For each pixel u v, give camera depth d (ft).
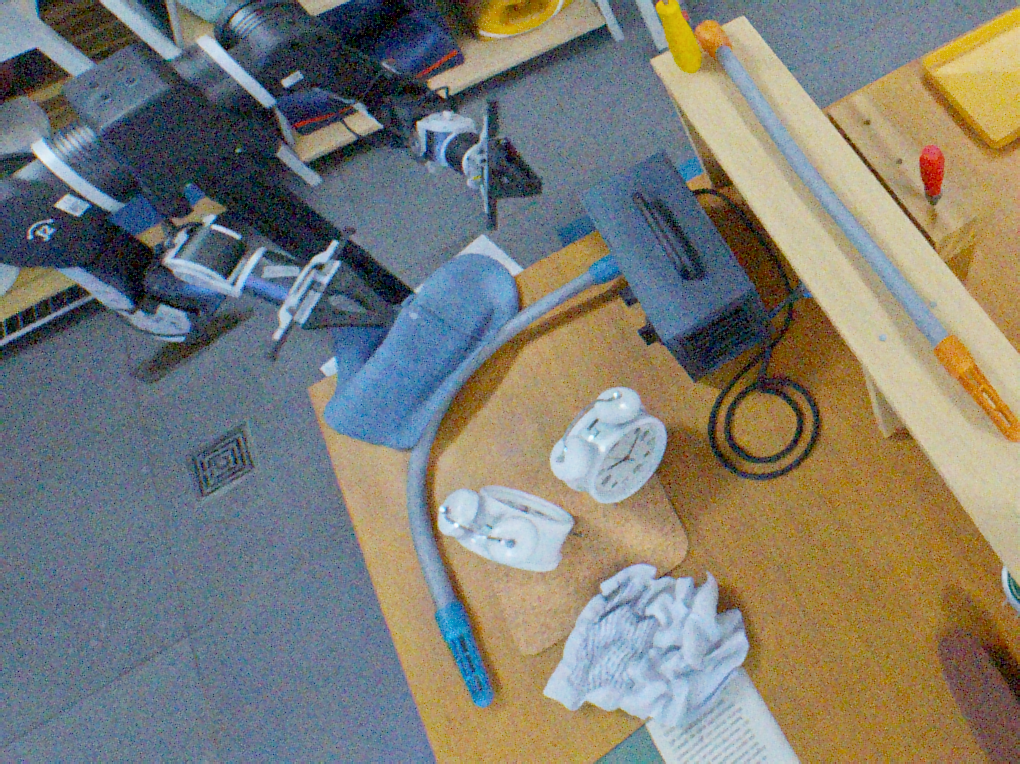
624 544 3.110
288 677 5.310
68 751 5.006
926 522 3.202
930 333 2.598
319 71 3.327
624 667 2.884
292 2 3.250
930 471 3.307
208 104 2.991
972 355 2.639
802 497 3.238
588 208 3.378
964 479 2.431
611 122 7.844
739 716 2.832
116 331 6.562
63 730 5.066
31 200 2.696
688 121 3.555
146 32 5.691
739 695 2.866
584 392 3.436
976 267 3.804
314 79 3.334
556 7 8.000
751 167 2.999
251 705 5.212
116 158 2.835
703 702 2.841
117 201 2.918
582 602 2.997
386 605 2.976
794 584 3.068
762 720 2.828
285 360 6.487
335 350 3.470
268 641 5.419
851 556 3.127
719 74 3.229
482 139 3.425
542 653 2.914
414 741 5.154
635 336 3.576
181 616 5.471
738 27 3.364
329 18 7.613
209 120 3.019
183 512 5.836
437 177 7.459
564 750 2.759
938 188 3.541
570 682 2.835
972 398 2.521
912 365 2.615
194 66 2.990
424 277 6.920
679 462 3.295
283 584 5.613
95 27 6.183
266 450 6.102
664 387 3.458
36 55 5.956
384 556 3.065
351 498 3.173
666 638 2.878
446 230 7.168
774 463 3.305
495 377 3.457
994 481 2.430
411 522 3.074
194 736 5.099
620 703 2.772
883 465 3.314
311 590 5.602
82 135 2.812
